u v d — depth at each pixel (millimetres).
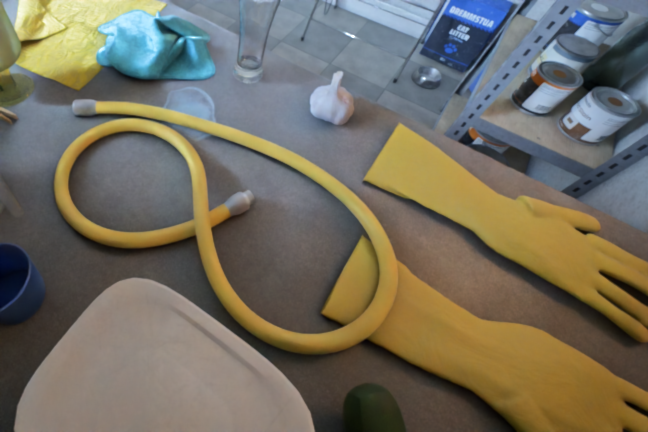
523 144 1047
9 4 697
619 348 357
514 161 1495
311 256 409
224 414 239
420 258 409
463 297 384
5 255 364
